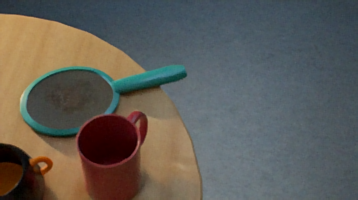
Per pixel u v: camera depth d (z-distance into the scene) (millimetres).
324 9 2127
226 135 1749
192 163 797
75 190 765
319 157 1707
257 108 1819
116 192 725
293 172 1671
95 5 2109
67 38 946
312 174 1668
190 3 2129
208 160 1690
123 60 918
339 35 2041
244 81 1891
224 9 2113
